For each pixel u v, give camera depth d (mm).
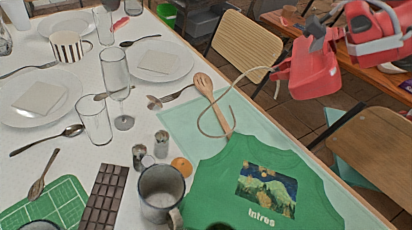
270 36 734
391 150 527
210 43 987
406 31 311
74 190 454
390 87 1107
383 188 556
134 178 476
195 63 747
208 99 614
